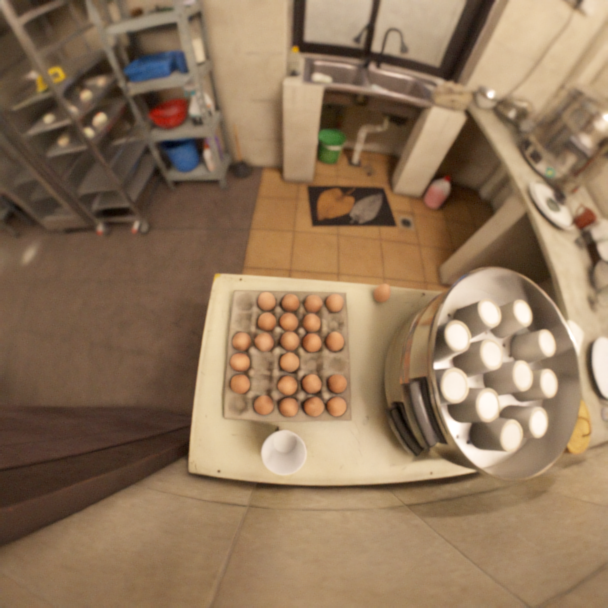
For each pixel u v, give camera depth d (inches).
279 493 17.45
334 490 18.60
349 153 75.51
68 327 50.59
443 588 6.16
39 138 33.16
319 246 61.52
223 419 20.41
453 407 16.28
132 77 34.73
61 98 24.08
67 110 26.14
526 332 19.48
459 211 69.84
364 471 19.40
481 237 44.14
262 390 21.24
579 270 27.26
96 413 28.85
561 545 6.28
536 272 48.81
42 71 18.87
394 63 47.83
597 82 25.90
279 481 18.83
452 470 19.42
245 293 23.63
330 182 69.77
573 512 8.45
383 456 19.90
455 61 43.38
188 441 25.22
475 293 20.52
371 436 20.51
